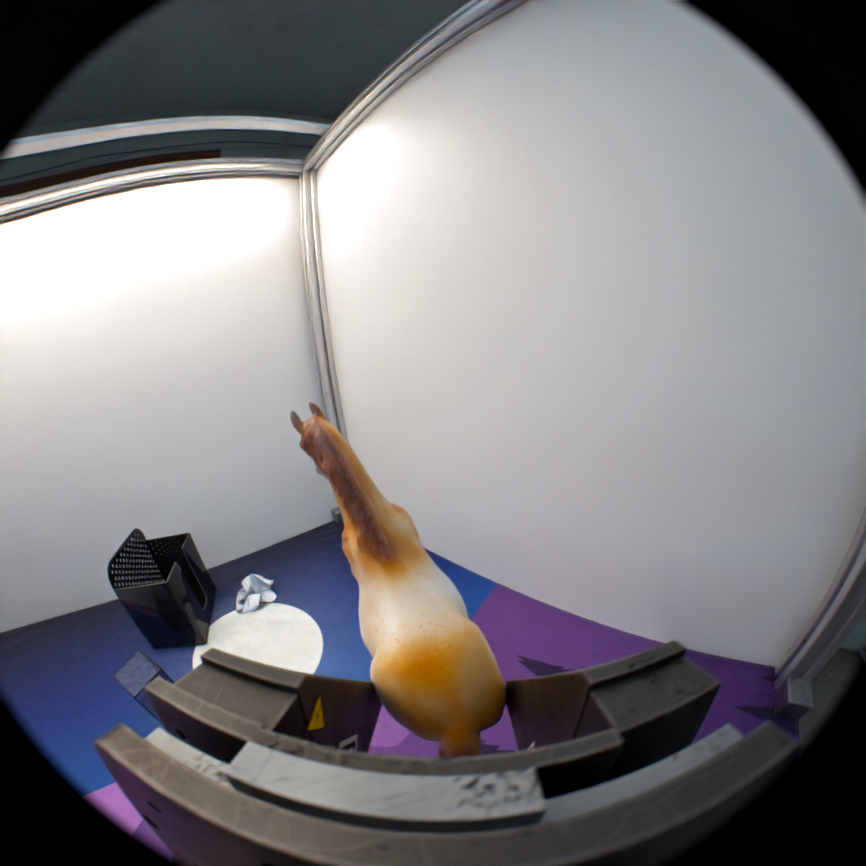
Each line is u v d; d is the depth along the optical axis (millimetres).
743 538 203
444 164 380
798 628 116
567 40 143
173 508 573
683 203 179
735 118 79
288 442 767
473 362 460
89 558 399
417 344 540
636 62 112
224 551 659
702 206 164
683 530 268
